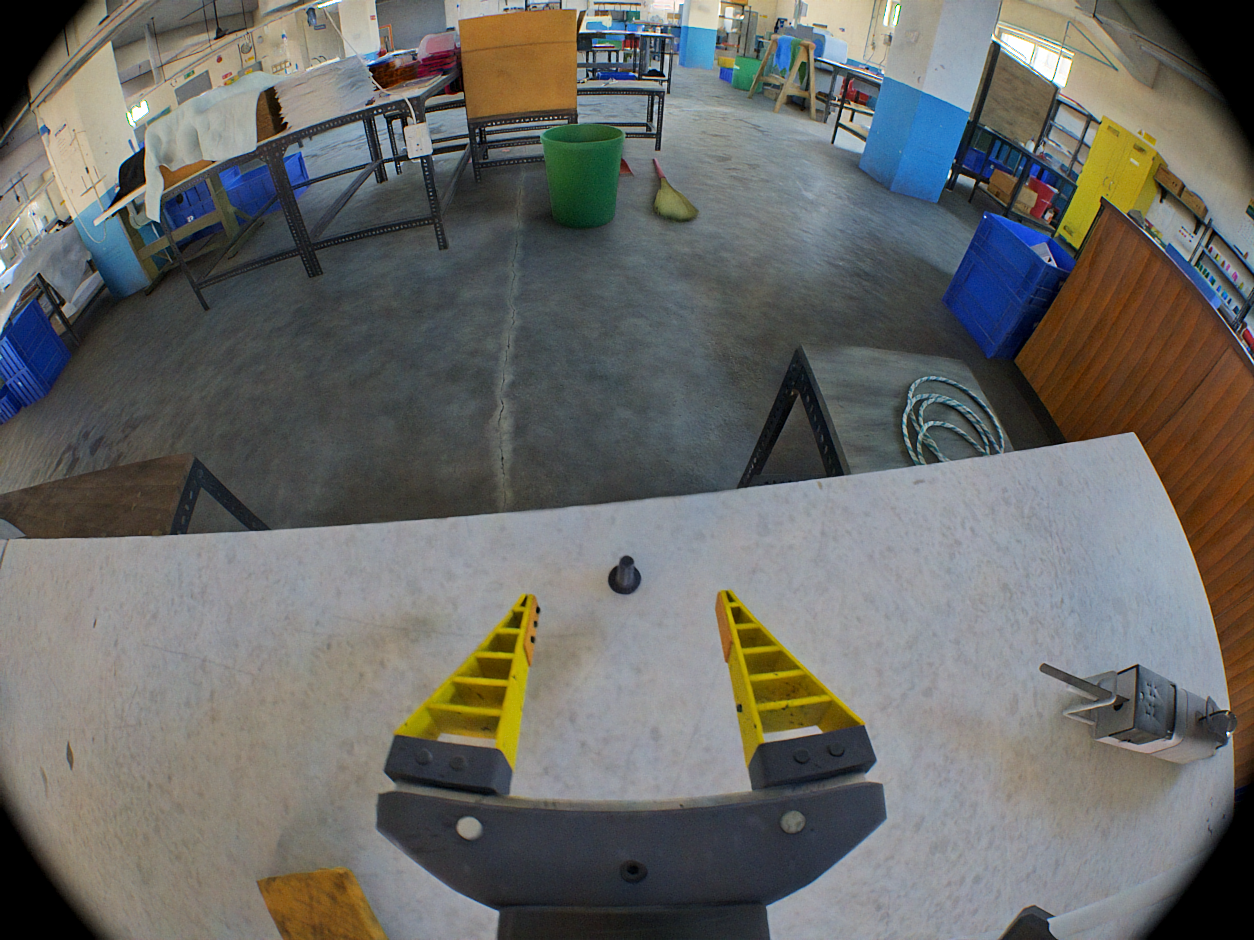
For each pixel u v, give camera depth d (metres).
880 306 1.639
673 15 6.183
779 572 0.190
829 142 3.344
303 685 0.149
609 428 1.206
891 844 0.118
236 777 0.117
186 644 0.147
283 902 0.083
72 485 0.499
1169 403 0.667
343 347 1.386
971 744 0.138
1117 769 0.106
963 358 1.499
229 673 0.145
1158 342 0.676
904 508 0.210
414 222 1.615
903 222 2.280
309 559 0.182
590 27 7.884
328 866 0.105
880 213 2.306
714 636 0.174
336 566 0.182
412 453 1.140
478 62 1.638
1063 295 1.060
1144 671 0.108
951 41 1.545
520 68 1.716
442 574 0.184
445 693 0.120
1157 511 0.210
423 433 1.178
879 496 0.214
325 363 1.341
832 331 1.504
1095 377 0.985
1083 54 1.570
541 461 1.139
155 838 0.081
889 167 2.580
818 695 0.117
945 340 1.555
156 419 1.193
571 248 1.742
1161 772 0.089
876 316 1.592
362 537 0.191
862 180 2.697
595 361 1.350
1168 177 1.323
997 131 2.458
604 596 0.182
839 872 0.114
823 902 0.107
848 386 0.601
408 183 2.297
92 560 0.158
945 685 0.156
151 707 0.123
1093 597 0.173
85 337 1.655
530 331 1.425
